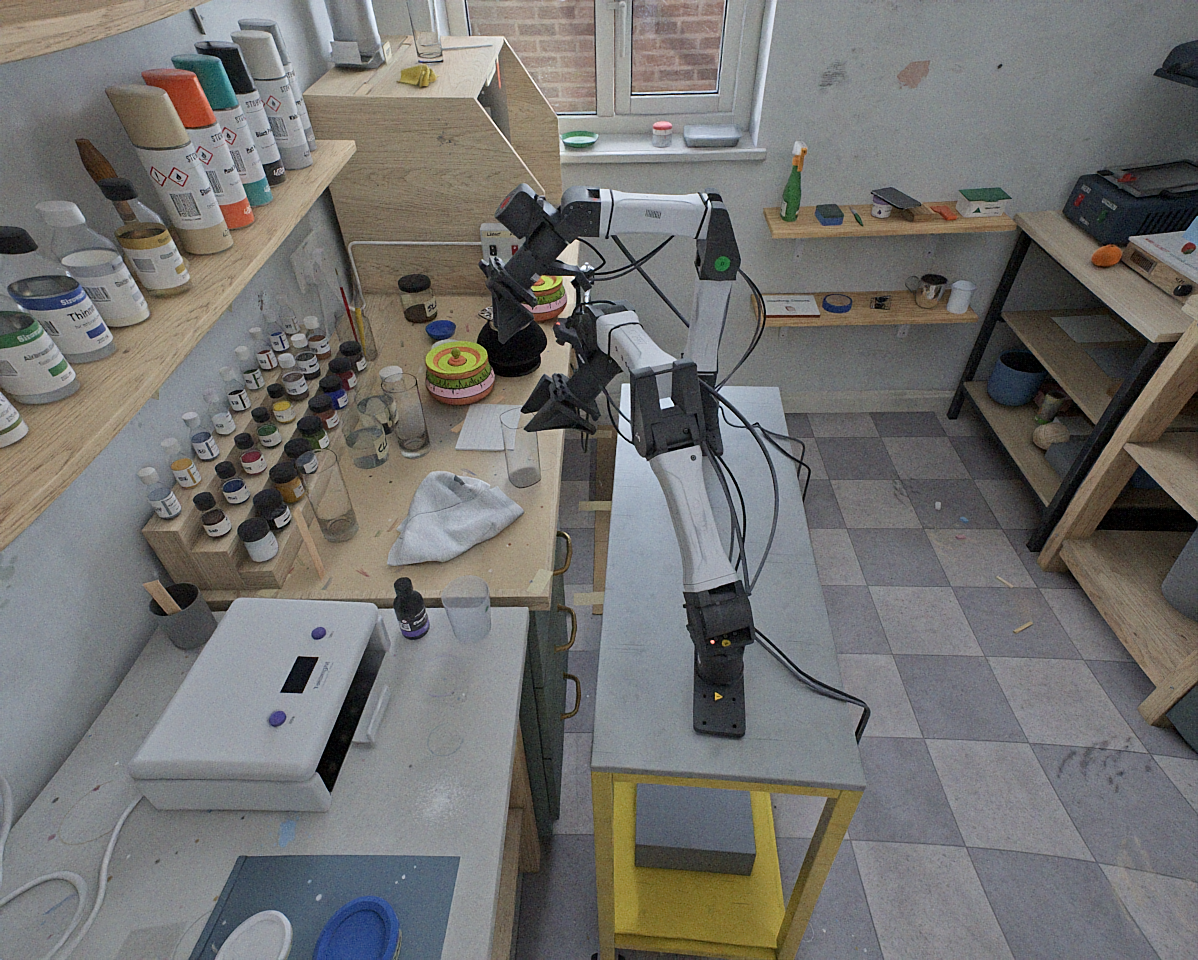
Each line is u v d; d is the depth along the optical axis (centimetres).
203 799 86.7
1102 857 170.0
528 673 127.0
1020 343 275.2
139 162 111.6
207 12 132.9
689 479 97.8
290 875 83.4
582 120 240.0
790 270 255.7
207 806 87.9
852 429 286.0
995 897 162.7
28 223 92.9
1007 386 258.0
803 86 218.2
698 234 118.5
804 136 227.0
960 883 164.2
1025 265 255.0
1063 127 227.4
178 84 103.5
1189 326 178.8
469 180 170.5
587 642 210.8
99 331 85.8
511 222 116.4
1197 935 162.6
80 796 91.8
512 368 158.7
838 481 262.8
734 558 121.1
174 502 106.7
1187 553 195.6
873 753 185.3
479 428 144.7
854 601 221.4
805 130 225.9
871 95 219.9
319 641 94.2
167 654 106.0
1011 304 264.6
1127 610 200.9
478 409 149.6
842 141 228.1
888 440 280.4
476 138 164.5
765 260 253.3
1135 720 193.7
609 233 118.0
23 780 93.1
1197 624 198.2
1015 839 171.2
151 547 111.3
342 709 97.0
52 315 82.2
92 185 102.5
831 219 226.9
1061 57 216.3
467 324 177.5
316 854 85.0
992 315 259.5
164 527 106.3
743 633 100.2
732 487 134.6
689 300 263.4
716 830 140.2
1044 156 232.3
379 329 175.9
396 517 126.2
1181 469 187.6
